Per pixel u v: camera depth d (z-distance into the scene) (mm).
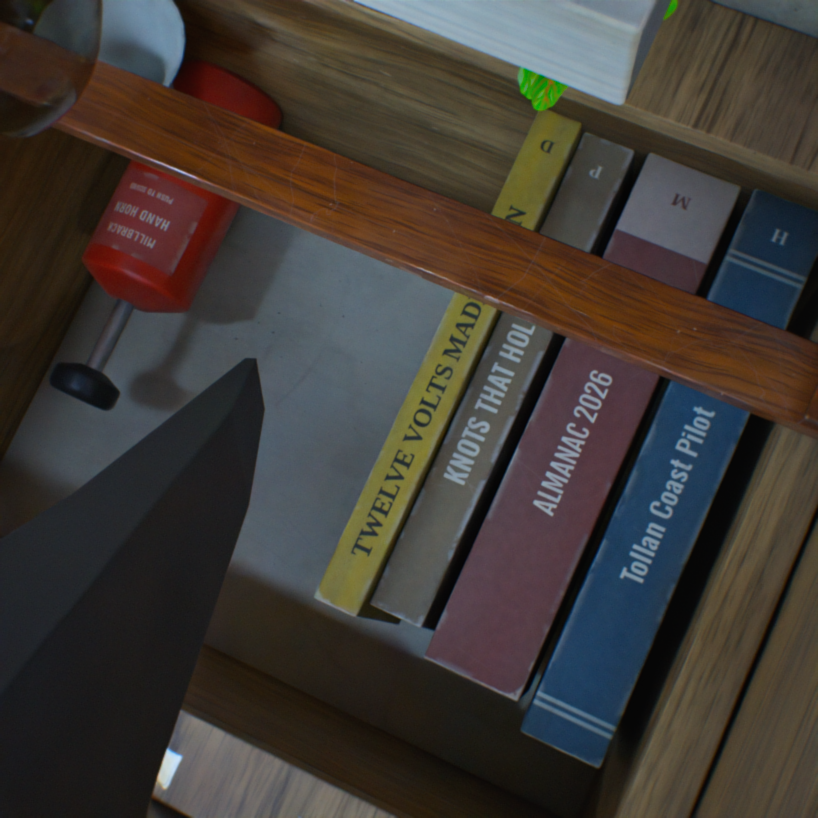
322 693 727
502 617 517
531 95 356
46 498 769
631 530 514
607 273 488
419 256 498
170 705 152
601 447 526
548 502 524
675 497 514
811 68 510
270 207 510
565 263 491
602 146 556
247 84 690
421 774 612
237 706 559
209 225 691
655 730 468
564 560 519
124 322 698
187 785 484
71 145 704
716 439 517
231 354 773
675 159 545
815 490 477
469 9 162
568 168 556
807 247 528
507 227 497
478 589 521
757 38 515
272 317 775
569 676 506
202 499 153
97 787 134
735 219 579
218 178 515
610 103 521
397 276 770
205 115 521
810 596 421
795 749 341
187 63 698
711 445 517
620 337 483
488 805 611
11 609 121
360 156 734
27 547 131
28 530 133
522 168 549
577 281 489
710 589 490
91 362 692
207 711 509
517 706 713
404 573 530
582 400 531
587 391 531
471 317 539
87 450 772
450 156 666
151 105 525
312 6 560
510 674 512
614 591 510
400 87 605
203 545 156
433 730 715
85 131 527
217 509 159
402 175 733
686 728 466
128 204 680
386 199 505
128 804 144
